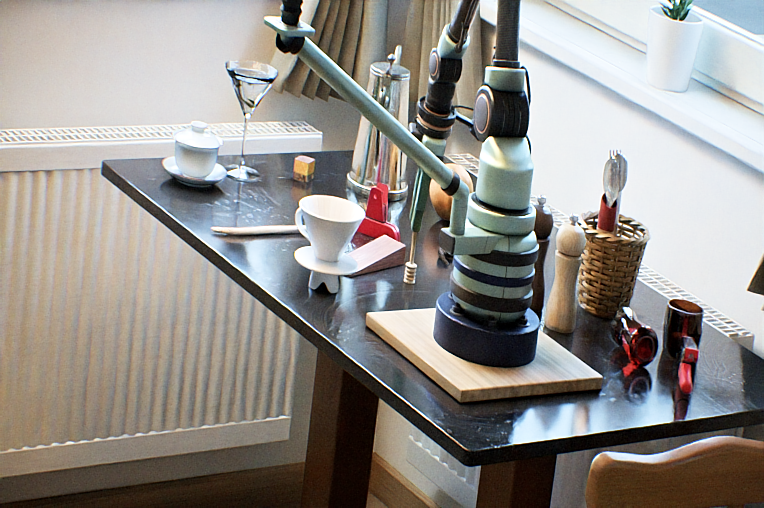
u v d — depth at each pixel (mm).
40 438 4731
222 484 5158
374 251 4146
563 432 3626
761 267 4243
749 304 4407
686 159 4532
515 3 3755
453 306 3786
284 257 4094
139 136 4728
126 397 4836
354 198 4464
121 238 4726
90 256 4691
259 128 4914
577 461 4672
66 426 4757
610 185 4111
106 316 4756
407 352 3768
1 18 4554
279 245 4145
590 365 3908
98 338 4751
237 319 4956
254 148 4872
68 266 4671
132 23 4739
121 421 4837
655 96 4540
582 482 4662
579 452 4667
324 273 3938
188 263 4842
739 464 3288
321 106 5083
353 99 3523
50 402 4719
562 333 4019
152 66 4793
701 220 4504
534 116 4904
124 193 4312
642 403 3799
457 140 5123
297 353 5078
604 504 3182
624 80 4611
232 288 4934
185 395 4923
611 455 3175
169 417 4913
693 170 4517
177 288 4847
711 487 3273
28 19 4591
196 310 4884
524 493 3992
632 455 3199
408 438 5137
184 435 4944
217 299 4917
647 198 4627
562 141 4833
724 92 4636
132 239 4745
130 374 4828
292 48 3431
